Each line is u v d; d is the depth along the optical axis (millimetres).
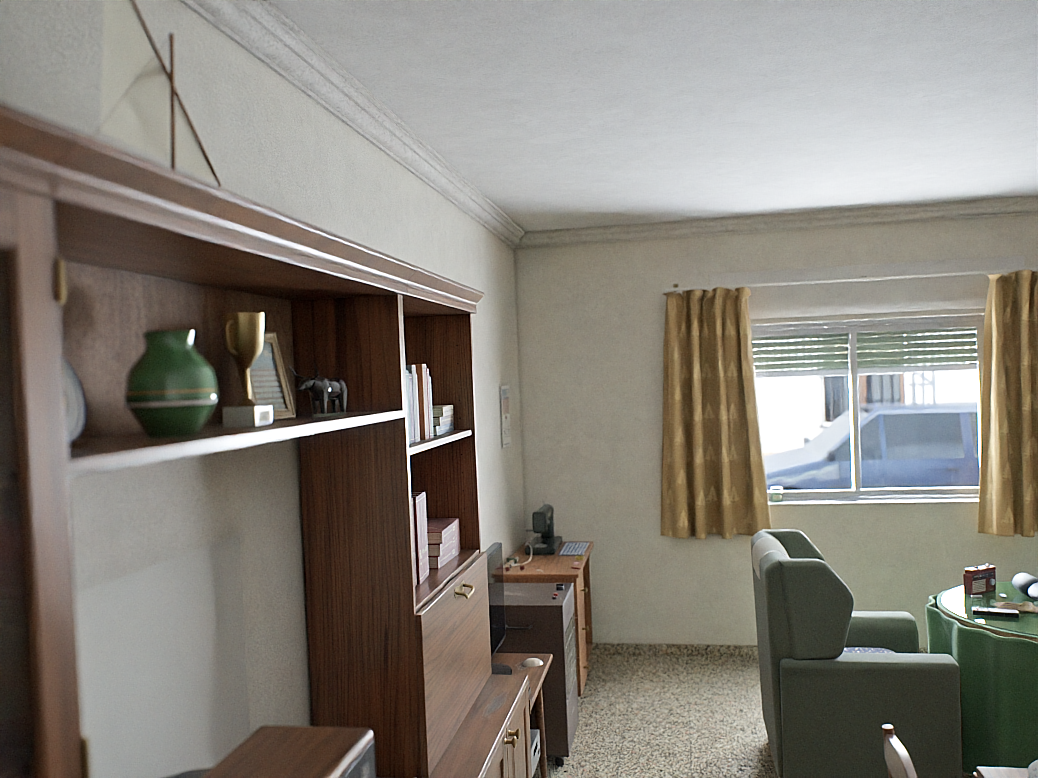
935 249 5195
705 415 5420
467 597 2624
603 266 5543
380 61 2477
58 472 964
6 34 1351
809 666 3527
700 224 5371
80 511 1479
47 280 958
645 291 5502
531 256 5622
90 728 1484
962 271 5168
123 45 1360
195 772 1468
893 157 3913
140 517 1643
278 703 2170
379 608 2295
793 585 3542
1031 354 5065
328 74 2485
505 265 5338
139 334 1636
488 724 2631
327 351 2276
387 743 2304
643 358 5518
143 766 1625
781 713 3580
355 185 2833
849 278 5182
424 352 3059
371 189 2983
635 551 5568
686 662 5407
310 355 2285
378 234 3038
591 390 5583
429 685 2325
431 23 2227
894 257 5236
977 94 3021
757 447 5289
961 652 3563
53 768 941
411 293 2288
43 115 1425
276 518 2195
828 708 3525
